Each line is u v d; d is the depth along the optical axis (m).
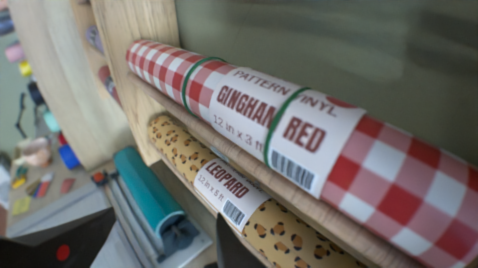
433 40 0.087
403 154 0.061
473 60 0.074
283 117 0.088
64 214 0.513
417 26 0.090
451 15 0.074
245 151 0.123
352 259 0.133
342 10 0.119
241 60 0.213
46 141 0.701
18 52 0.395
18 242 0.052
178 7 0.254
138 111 0.286
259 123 0.095
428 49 0.091
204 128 0.145
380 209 0.062
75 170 0.683
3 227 1.230
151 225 0.423
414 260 0.064
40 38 0.411
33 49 0.408
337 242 0.198
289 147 0.085
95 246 0.093
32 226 0.458
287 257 0.143
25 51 0.395
